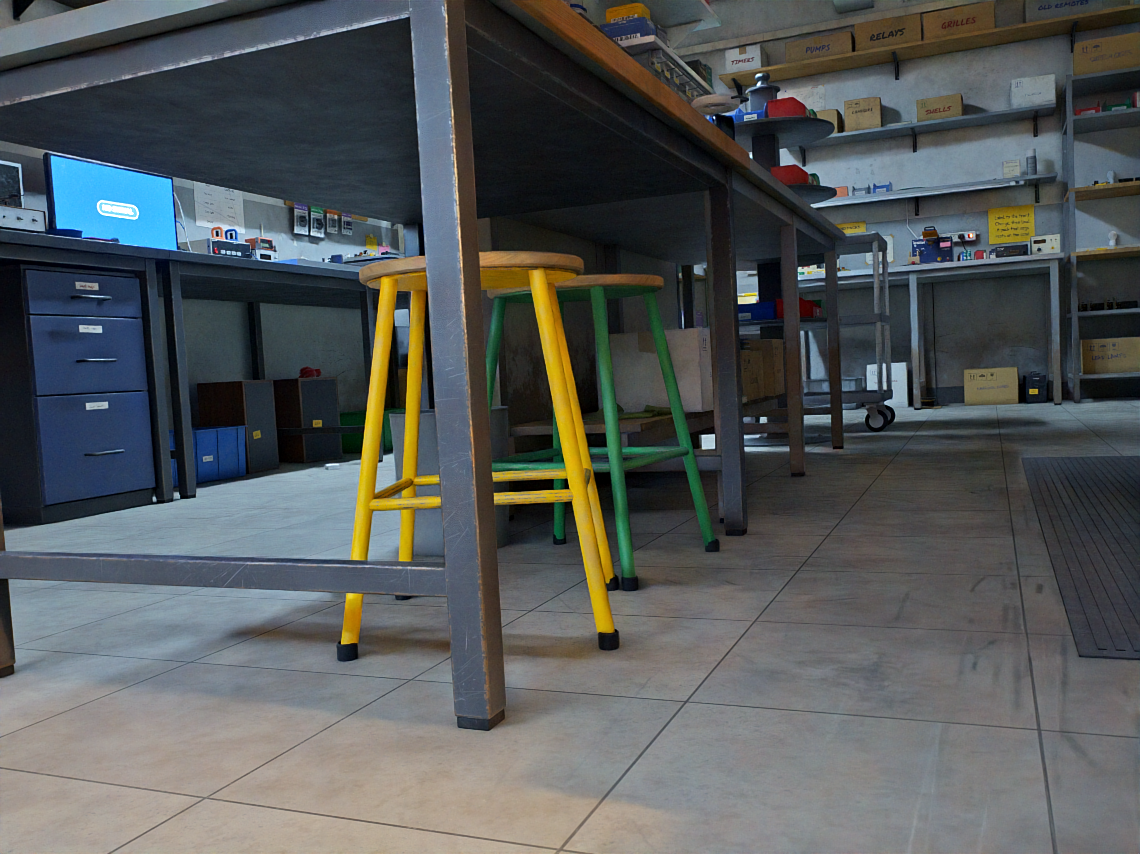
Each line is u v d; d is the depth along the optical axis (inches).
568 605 58.35
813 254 154.36
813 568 64.81
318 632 55.26
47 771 36.84
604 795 32.10
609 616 48.90
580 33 45.80
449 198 37.21
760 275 163.16
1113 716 36.43
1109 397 239.20
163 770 36.31
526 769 34.55
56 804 33.79
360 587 40.37
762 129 157.15
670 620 53.63
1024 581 58.02
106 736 40.27
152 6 40.38
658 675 44.22
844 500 94.41
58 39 42.45
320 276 154.69
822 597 56.87
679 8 142.31
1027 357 245.37
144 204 147.37
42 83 44.69
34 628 60.04
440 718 40.21
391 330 50.81
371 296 167.07
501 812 31.27
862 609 53.70
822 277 237.81
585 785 32.95
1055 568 60.41
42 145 53.26
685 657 46.71
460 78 37.57
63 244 110.14
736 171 88.82
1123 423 163.91
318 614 59.58
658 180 73.26
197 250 158.12
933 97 240.54
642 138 59.40
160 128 51.23
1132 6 221.13
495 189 73.24
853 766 33.28
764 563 67.26
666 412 99.30
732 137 97.85
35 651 54.53
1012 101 234.43
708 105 111.29
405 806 32.10
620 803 31.44
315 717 41.17
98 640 56.21
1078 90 230.61
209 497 128.20
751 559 68.86
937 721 36.90
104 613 63.12
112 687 47.00
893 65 252.02
